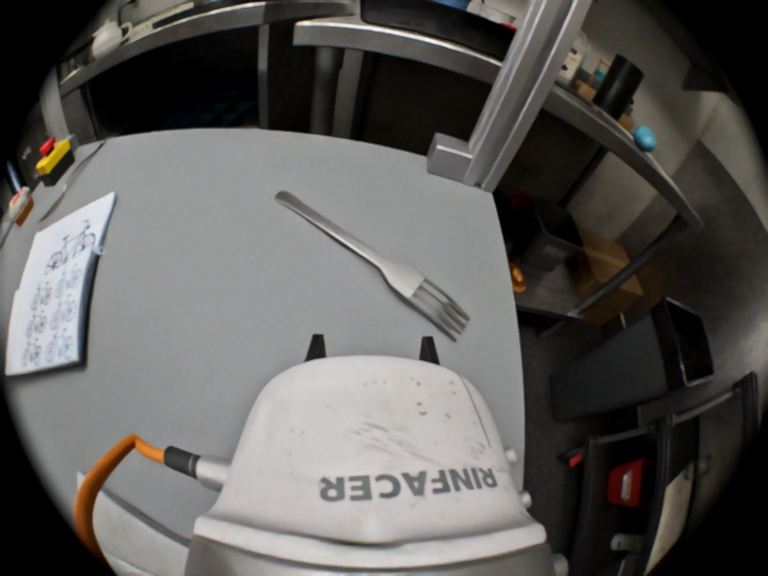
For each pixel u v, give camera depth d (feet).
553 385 3.111
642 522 1.395
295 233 0.663
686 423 1.375
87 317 0.395
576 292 3.027
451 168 0.885
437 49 0.890
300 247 0.643
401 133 3.157
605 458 2.158
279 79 1.232
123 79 1.054
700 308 1.884
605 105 1.456
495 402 0.533
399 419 0.170
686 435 1.291
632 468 1.686
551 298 2.859
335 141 0.926
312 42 0.885
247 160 0.788
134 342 0.420
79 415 0.270
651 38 0.929
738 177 0.931
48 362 0.245
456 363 0.566
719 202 1.452
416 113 2.891
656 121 1.889
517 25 1.683
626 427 2.728
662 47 0.917
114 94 1.052
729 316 1.298
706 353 1.582
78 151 0.701
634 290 3.046
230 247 0.602
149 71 1.334
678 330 2.128
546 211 2.975
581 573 1.203
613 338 2.266
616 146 1.041
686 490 0.877
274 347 0.506
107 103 1.026
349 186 0.796
